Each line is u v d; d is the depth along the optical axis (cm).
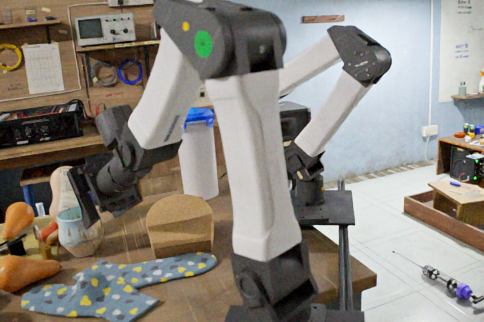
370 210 294.2
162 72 49.0
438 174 352.6
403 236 251.9
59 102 262.1
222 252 81.5
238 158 42.8
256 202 42.5
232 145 43.0
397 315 180.2
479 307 178.5
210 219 85.1
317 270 72.3
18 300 68.5
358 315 55.3
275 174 42.8
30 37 246.2
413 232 255.7
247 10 43.9
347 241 77.5
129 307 64.0
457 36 370.7
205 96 265.5
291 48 314.0
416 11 347.8
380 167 373.8
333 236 260.8
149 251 83.9
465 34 373.8
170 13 41.5
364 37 78.4
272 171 42.4
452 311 178.3
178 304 65.5
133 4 260.8
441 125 390.0
